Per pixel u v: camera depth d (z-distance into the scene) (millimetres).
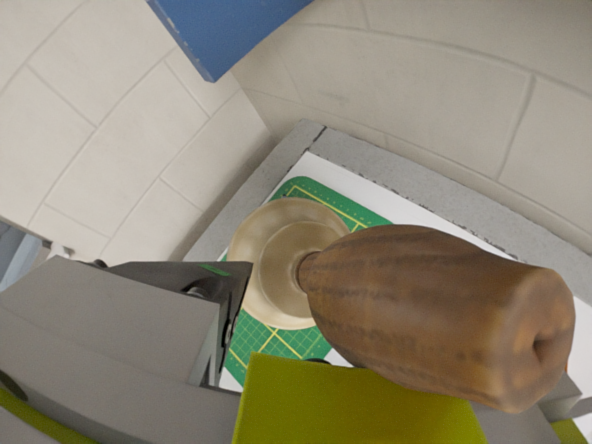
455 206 276
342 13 304
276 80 561
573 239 320
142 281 57
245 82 661
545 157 267
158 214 704
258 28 237
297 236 118
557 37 156
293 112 644
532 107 233
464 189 280
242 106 740
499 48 210
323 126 388
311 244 116
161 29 475
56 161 443
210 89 641
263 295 127
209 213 842
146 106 544
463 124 333
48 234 486
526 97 230
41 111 377
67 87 396
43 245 521
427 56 282
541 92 211
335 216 173
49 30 316
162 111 579
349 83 424
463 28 220
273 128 816
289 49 440
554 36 157
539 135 252
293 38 407
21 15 262
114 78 459
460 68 265
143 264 71
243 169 861
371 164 334
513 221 246
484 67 241
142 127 561
